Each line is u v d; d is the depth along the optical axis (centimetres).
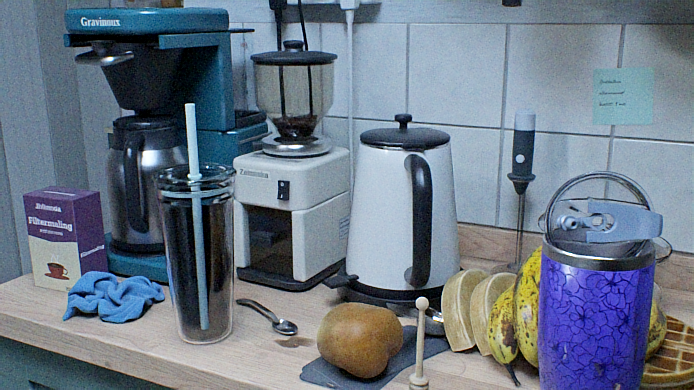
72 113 239.8
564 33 91.8
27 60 219.0
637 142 91.0
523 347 68.1
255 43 114.5
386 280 85.0
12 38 214.3
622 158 92.3
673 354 67.7
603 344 54.2
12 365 92.7
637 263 52.7
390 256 84.3
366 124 108.7
